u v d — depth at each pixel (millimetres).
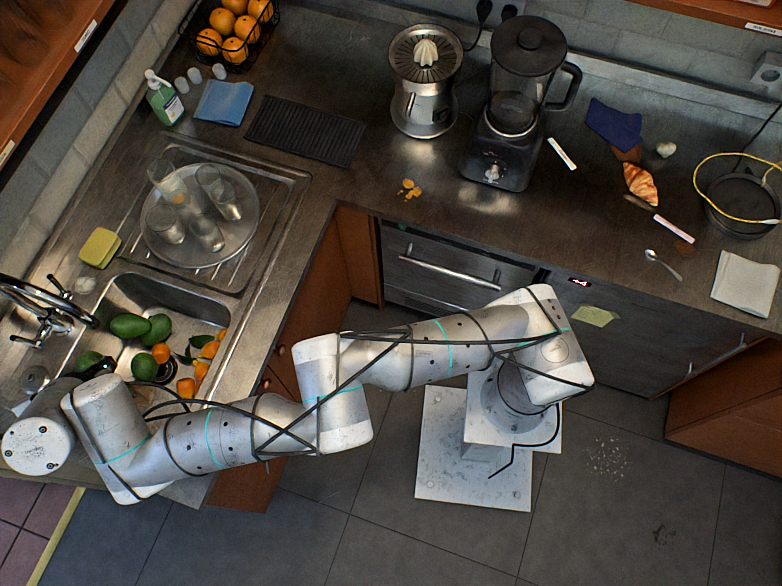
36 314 1366
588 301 1695
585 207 1576
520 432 1428
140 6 1566
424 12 1744
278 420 970
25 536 2150
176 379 1621
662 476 2193
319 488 2194
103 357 1307
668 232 1547
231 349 1447
